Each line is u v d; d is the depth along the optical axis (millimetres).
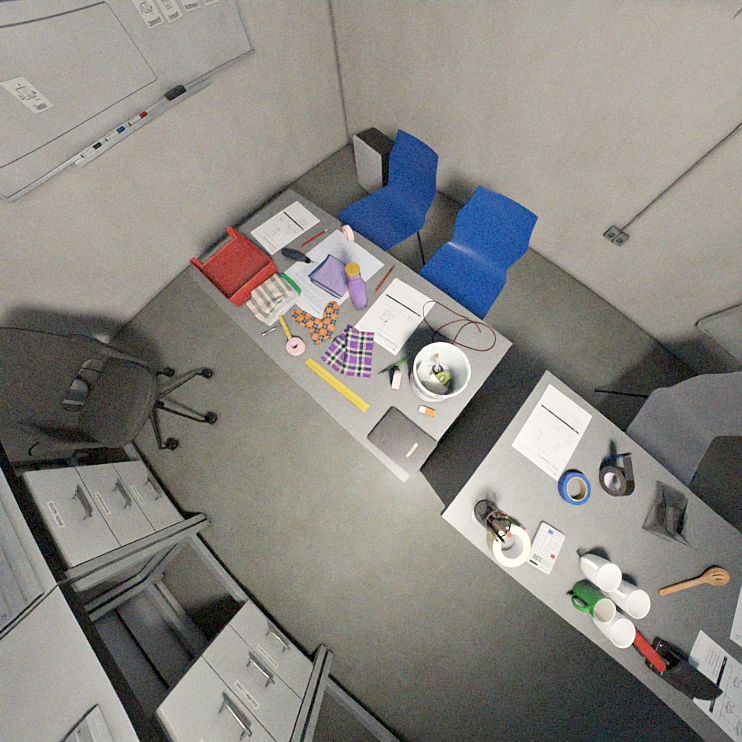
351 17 1276
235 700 691
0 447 729
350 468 1420
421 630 1178
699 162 849
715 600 596
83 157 961
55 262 1141
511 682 1083
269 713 721
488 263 1224
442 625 1183
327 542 1312
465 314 874
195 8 937
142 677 843
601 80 879
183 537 1115
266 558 1288
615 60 812
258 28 1141
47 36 765
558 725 1013
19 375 793
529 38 918
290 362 835
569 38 845
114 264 1406
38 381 854
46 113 837
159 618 1069
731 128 751
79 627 563
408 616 1200
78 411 1034
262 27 1150
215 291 921
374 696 1081
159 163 1256
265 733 665
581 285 1735
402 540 1311
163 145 1212
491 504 702
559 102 1038
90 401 1023
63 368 932
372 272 928
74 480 887
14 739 507
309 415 1507
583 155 1147
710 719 526
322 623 1193
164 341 1664
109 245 1318
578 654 1107
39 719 513
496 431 843
